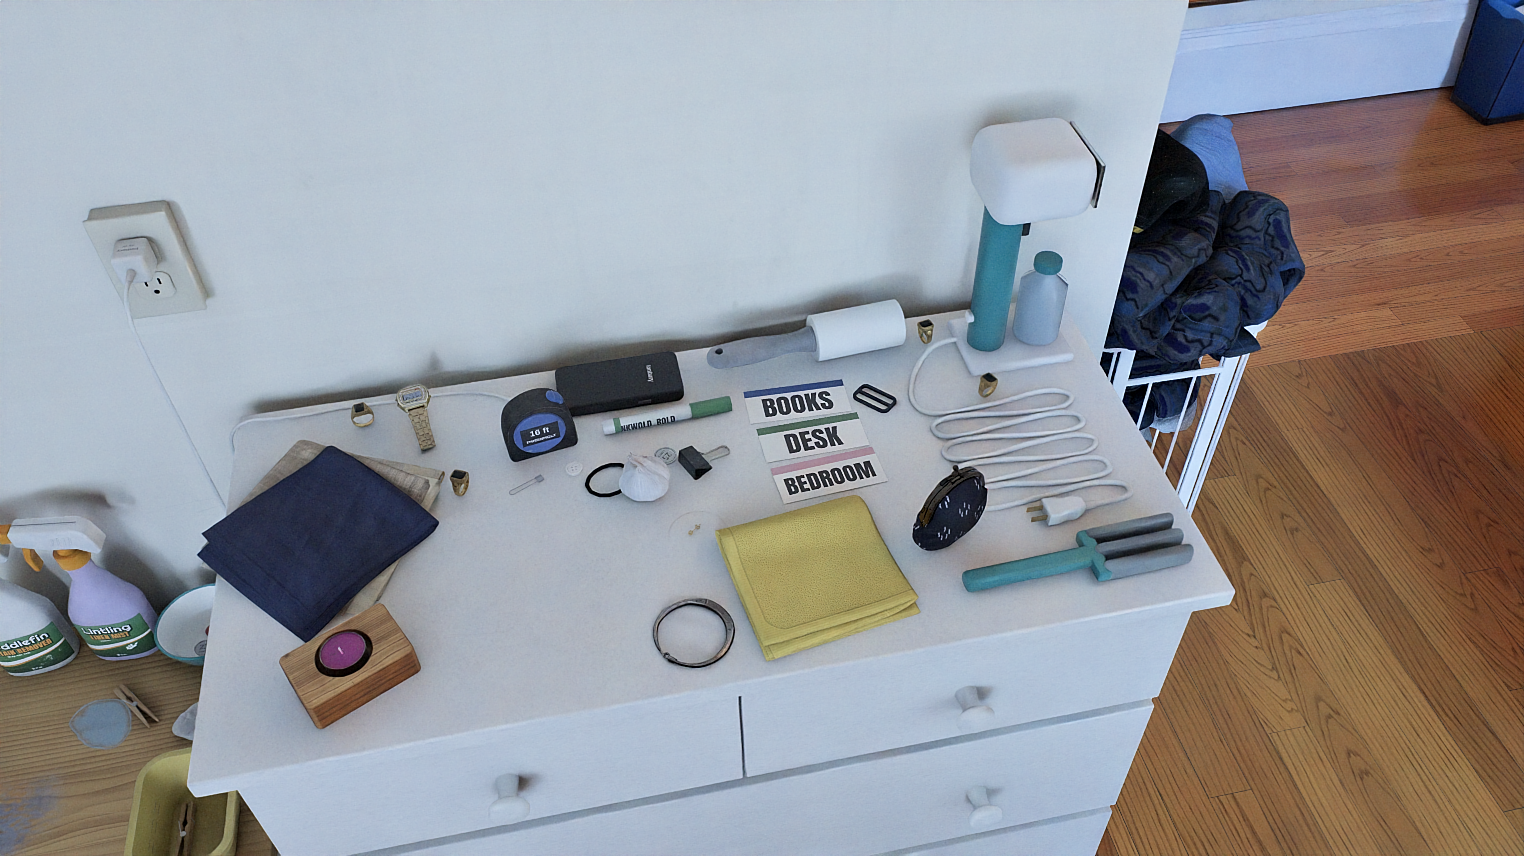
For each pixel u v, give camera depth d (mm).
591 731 1089
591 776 1144
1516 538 2180
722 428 1277
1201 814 1815
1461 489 2263
